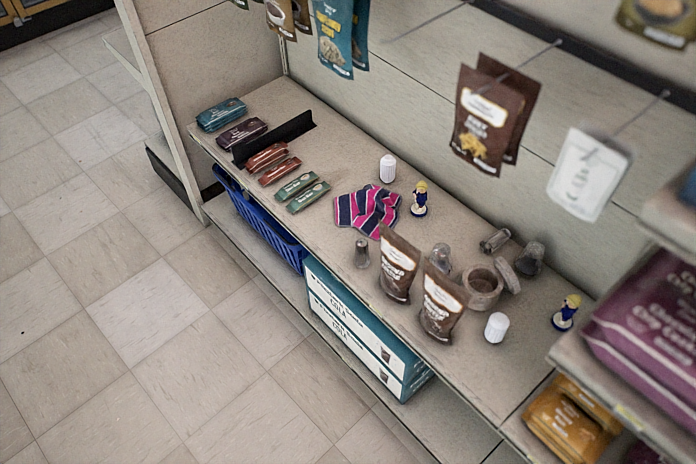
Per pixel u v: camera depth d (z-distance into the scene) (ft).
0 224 6.755
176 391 5.339
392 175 4.756
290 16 3.943
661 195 1.941
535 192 3.947
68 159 7.462
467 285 3.912
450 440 4.503
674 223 1.880
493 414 3.521
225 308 5.916
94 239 6.566
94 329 5.795
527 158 3.825
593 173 2.571
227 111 5.342
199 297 6.012
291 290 5.462
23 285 6.173
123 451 4.992
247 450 4.969
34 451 5.012
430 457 4.890
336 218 4.578
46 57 9.023
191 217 6.747
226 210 6.154
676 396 2.349
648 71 2.822
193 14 5.022
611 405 2.591
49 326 5.832
